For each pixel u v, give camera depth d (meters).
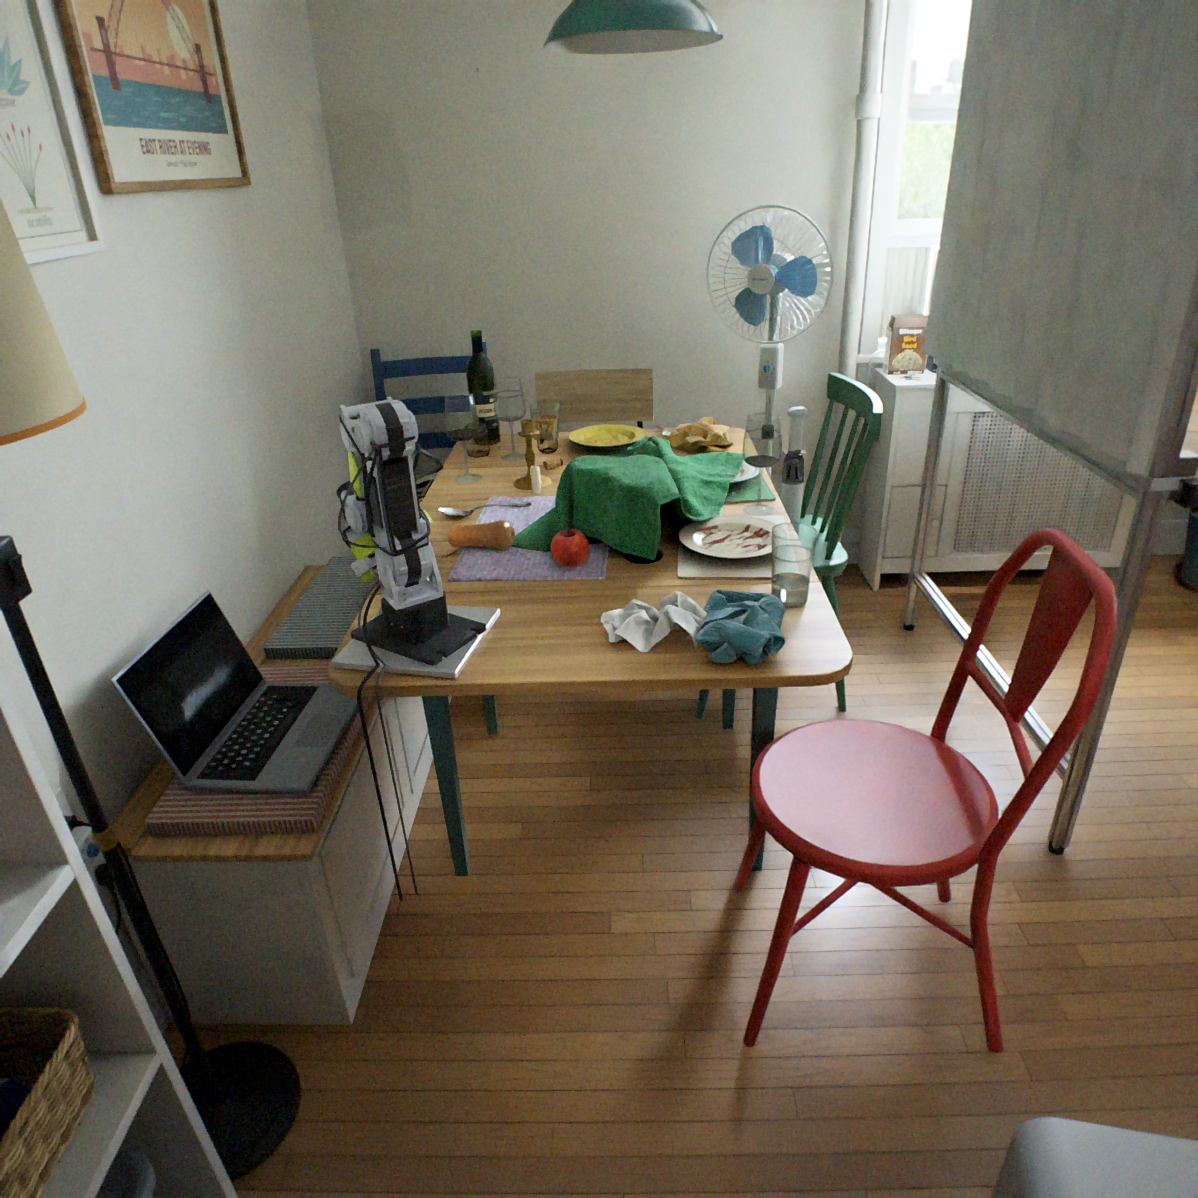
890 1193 1.277
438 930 1.778
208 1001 1.562
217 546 1.883
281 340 2.267
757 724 1.699
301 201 2.426
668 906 1.811
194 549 1.781
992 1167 1.301
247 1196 1.310
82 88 1.397
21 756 0.853
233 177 1.950
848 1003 1.580
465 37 2.512
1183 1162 0.836
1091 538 2.970
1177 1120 1.345
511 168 2.677
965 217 2.135
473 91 2.578
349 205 2.735
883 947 1.689
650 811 2.081
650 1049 1.515
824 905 1.464
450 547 1.686
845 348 2.825
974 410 2.758
